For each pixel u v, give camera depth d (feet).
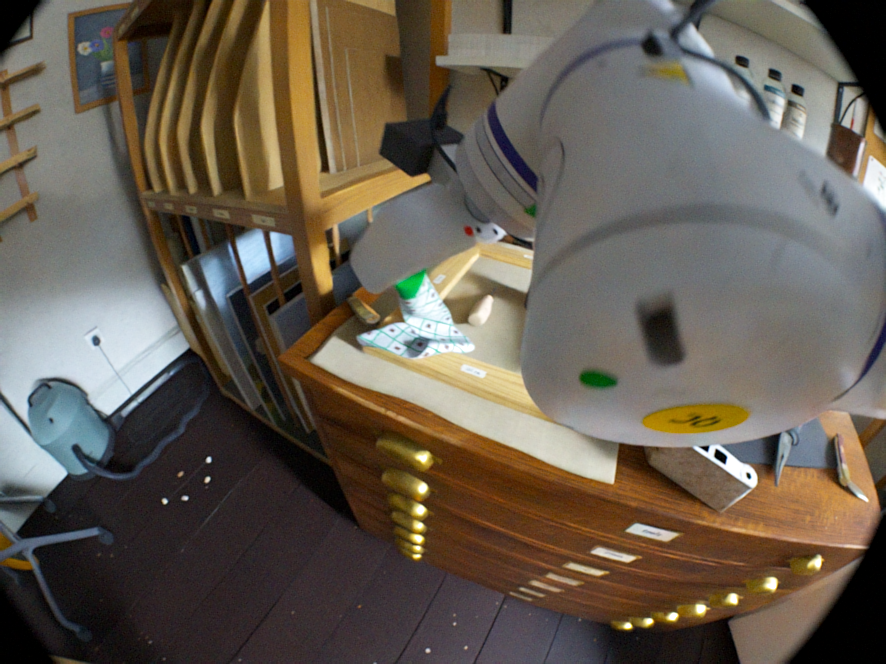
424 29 2.310
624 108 0.204
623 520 0.998
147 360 4.698
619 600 1.534
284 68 1.152
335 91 1.936
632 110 0.196
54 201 2.475
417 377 1.344
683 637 1.783
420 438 1.187
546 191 0.285
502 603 2.580
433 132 0.736
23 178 1.859
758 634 1.123
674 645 1.746
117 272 3.835
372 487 1.948
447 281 1.837
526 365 0.246
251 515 3.244
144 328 4.570
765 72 1.110
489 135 0.569
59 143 2.211
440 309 1.385
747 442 0.955
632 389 0.183
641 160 0.171
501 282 1.955
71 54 1.654
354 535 3.204
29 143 1.764
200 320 4.294
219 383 4.459
